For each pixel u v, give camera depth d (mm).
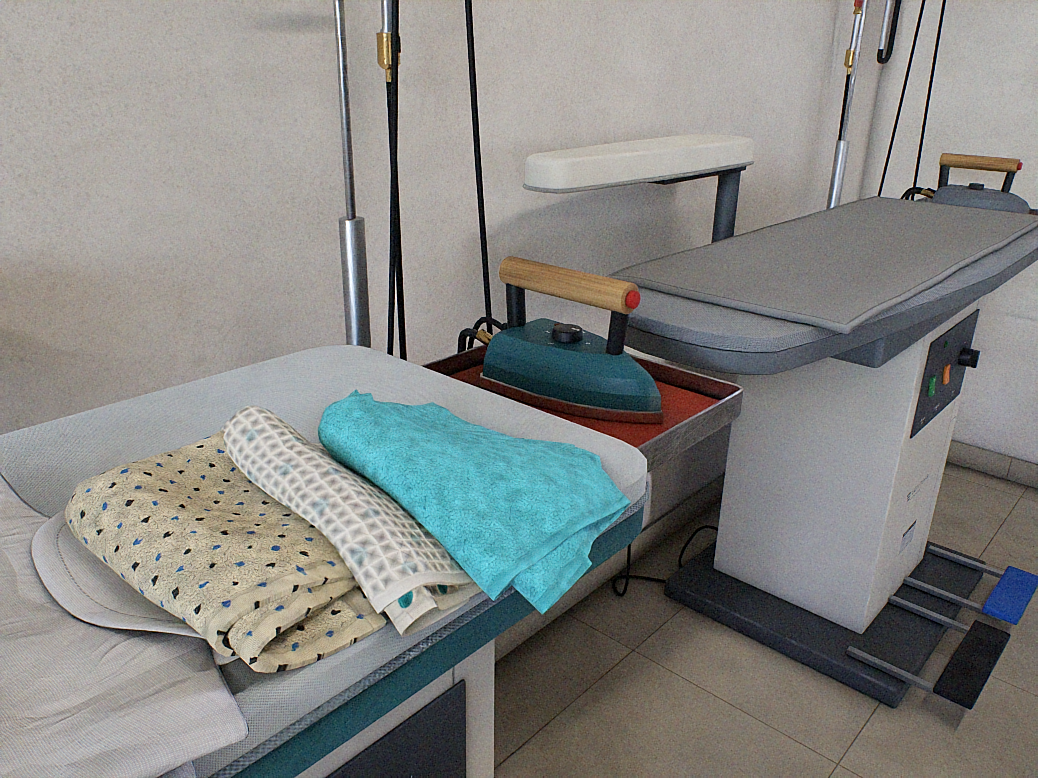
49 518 531
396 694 479
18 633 424
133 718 365
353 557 458
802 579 1827
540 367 860
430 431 555
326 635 438
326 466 499
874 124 2519
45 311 902
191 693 387
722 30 1761
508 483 520
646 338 1055
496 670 1714
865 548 1705
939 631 1785
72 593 462
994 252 1434
